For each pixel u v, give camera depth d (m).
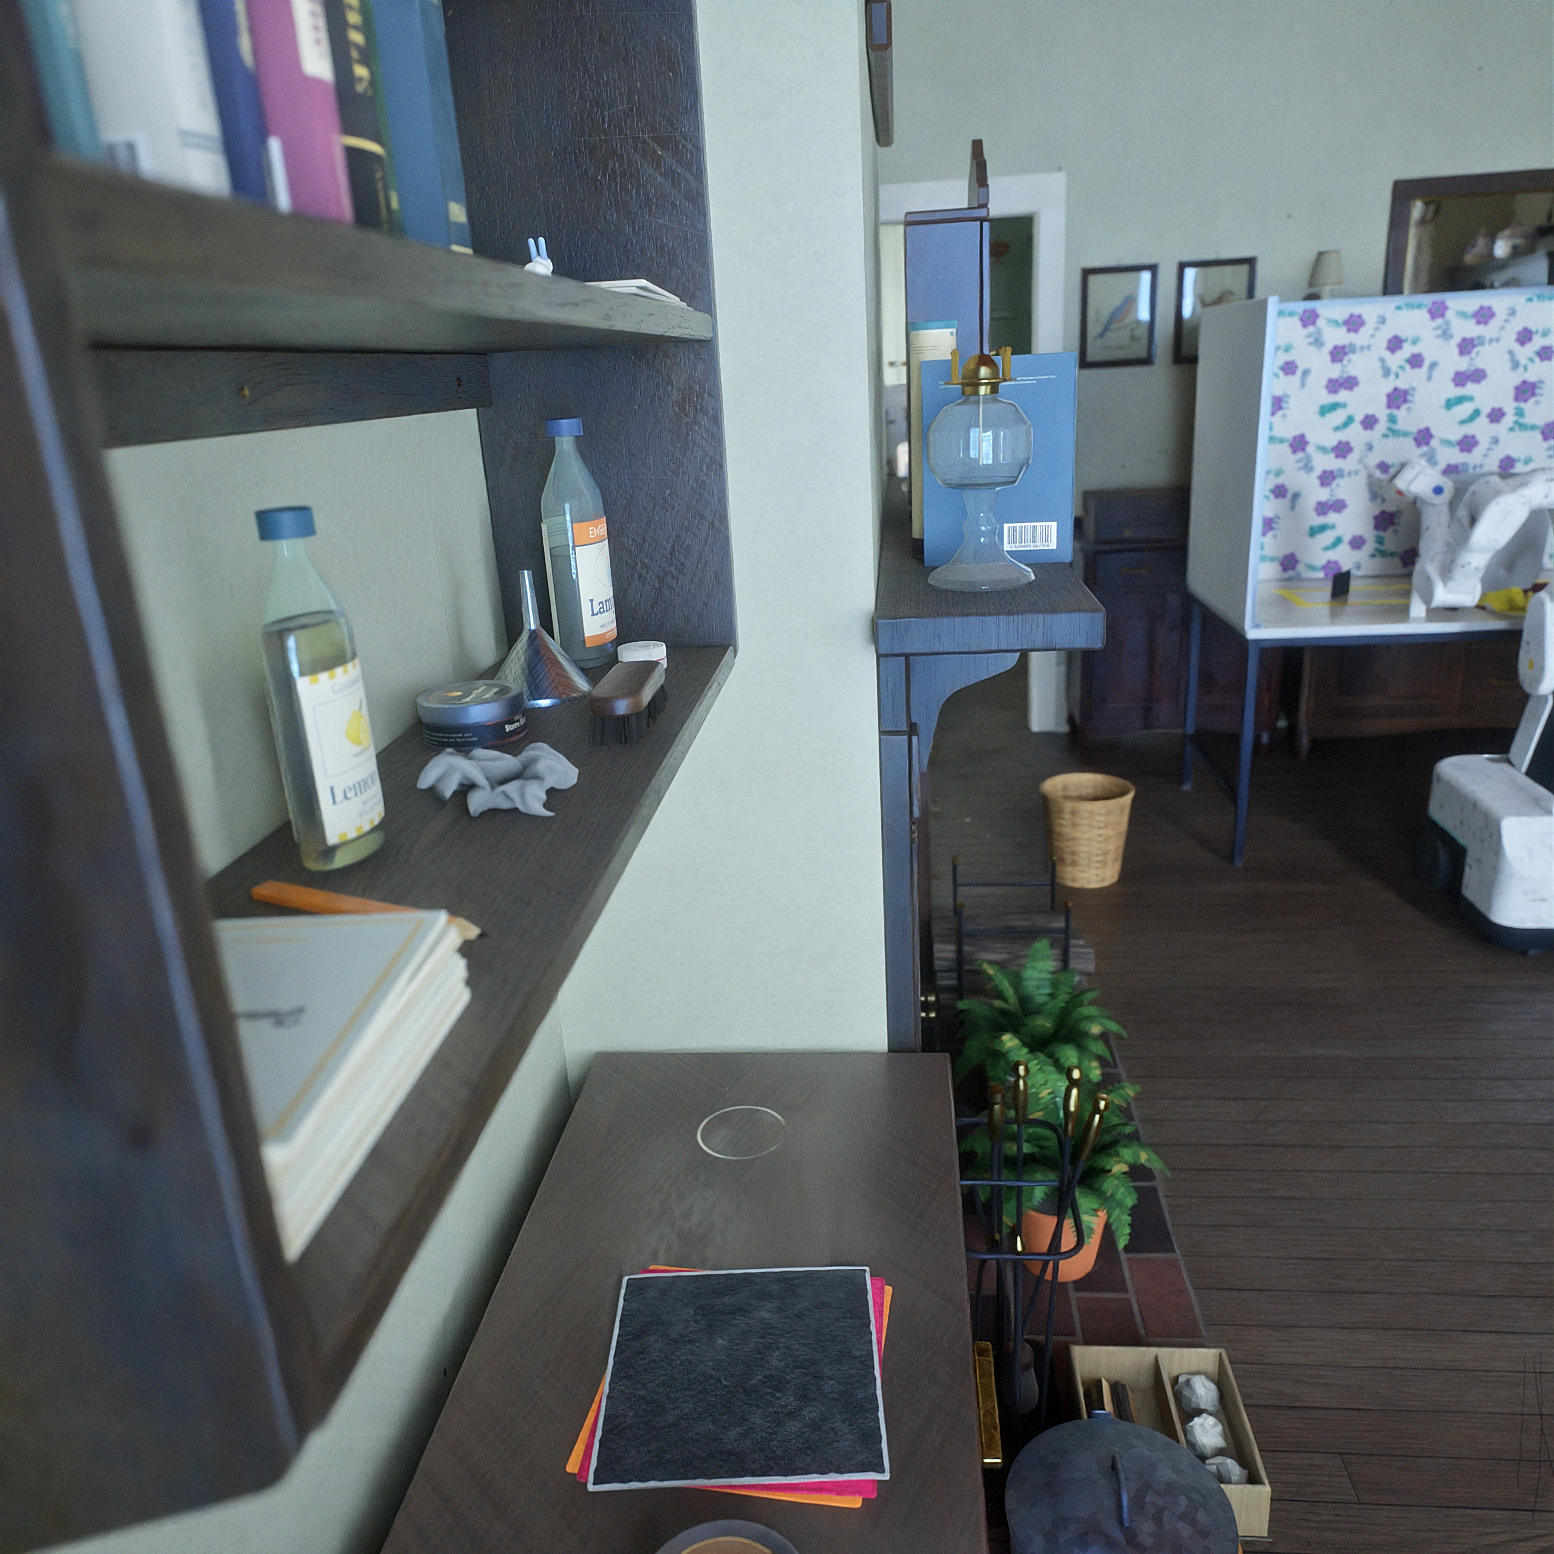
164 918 0.294
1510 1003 2.956
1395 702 4.616
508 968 0.612
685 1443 0.935
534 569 1.297
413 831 0.809
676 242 1.179
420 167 0.680
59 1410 0.350
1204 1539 1.391
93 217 0.277
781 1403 0.966
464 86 1.152
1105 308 4.723
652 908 1.444
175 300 0.376
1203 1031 2.910
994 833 4.187
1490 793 3.241
